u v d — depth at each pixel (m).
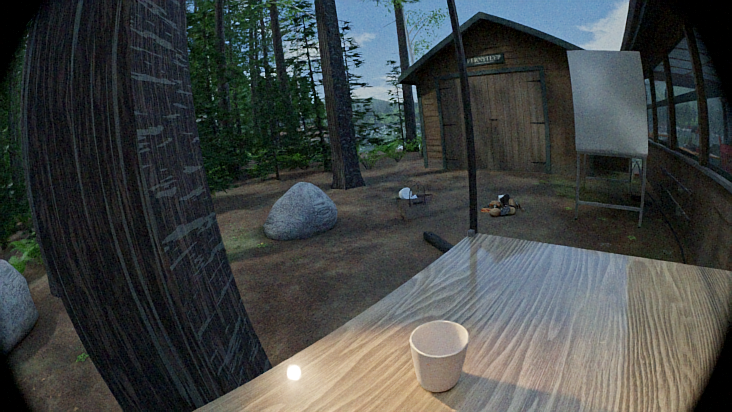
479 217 3.411
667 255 1.688
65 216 0.434
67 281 0.450
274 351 1.593
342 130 5.720
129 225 0.506
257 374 0.888
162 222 0.557
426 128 7.108
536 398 0.330
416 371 0.397
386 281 2.280
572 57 2.355
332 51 5.294
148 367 0.559
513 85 5.329
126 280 0.518
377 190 5.497
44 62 0.330
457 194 4.565
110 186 0.475
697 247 1.419
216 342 0.688
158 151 0.567
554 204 3.496
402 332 0.547
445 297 0.641
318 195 3.550
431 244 2.838
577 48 3.918
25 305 1.431
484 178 5.524
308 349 0.526
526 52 4.888
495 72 5.475
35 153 0.371
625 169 4.824
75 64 0.378
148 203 0.518
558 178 4.917
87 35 0.373
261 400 0.402
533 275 0.656
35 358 1.167
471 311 0.574
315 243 3.253
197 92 9.503
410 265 2.487
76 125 0.414
